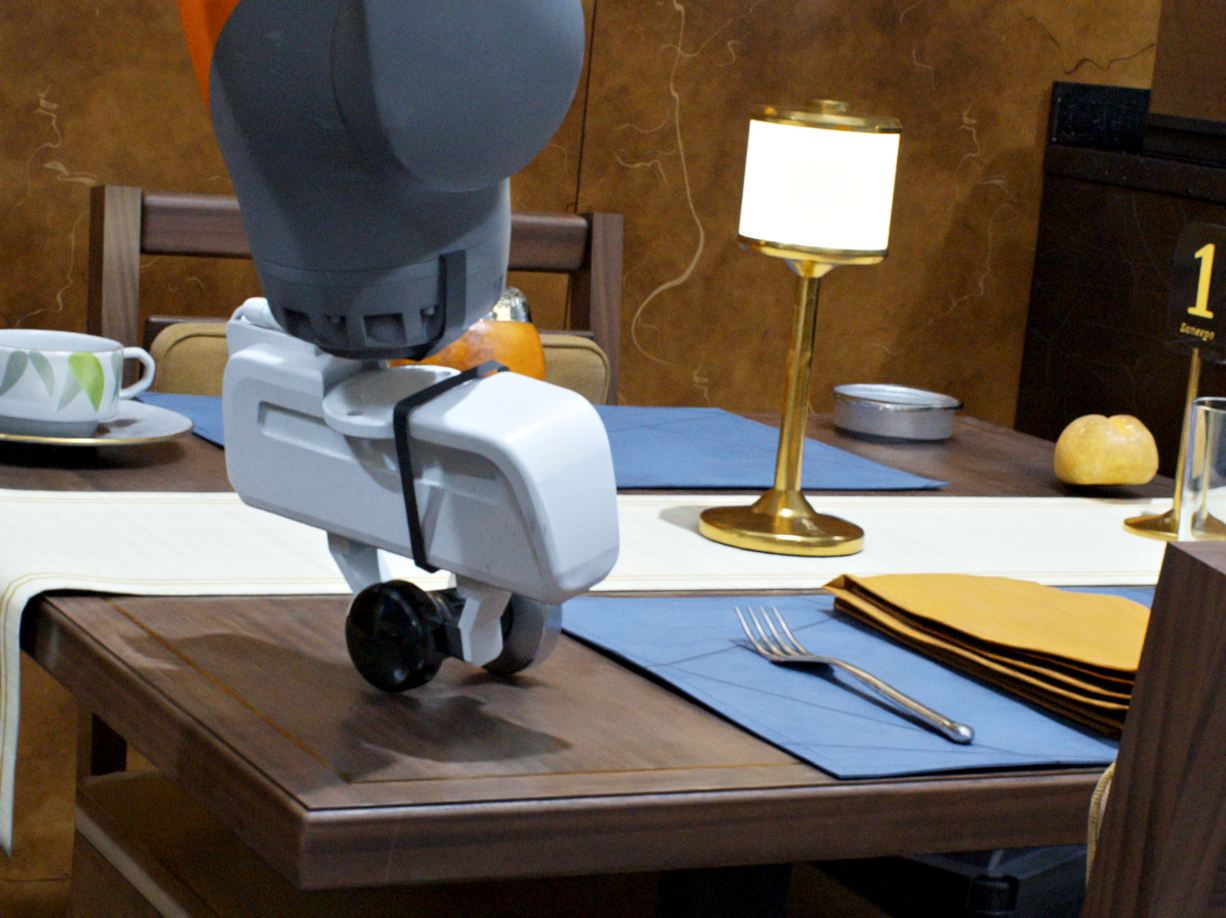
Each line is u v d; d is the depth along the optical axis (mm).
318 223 1094
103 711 1231
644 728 1186
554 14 1056
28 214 2376
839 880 2150
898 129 1573
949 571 1581
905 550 1634
